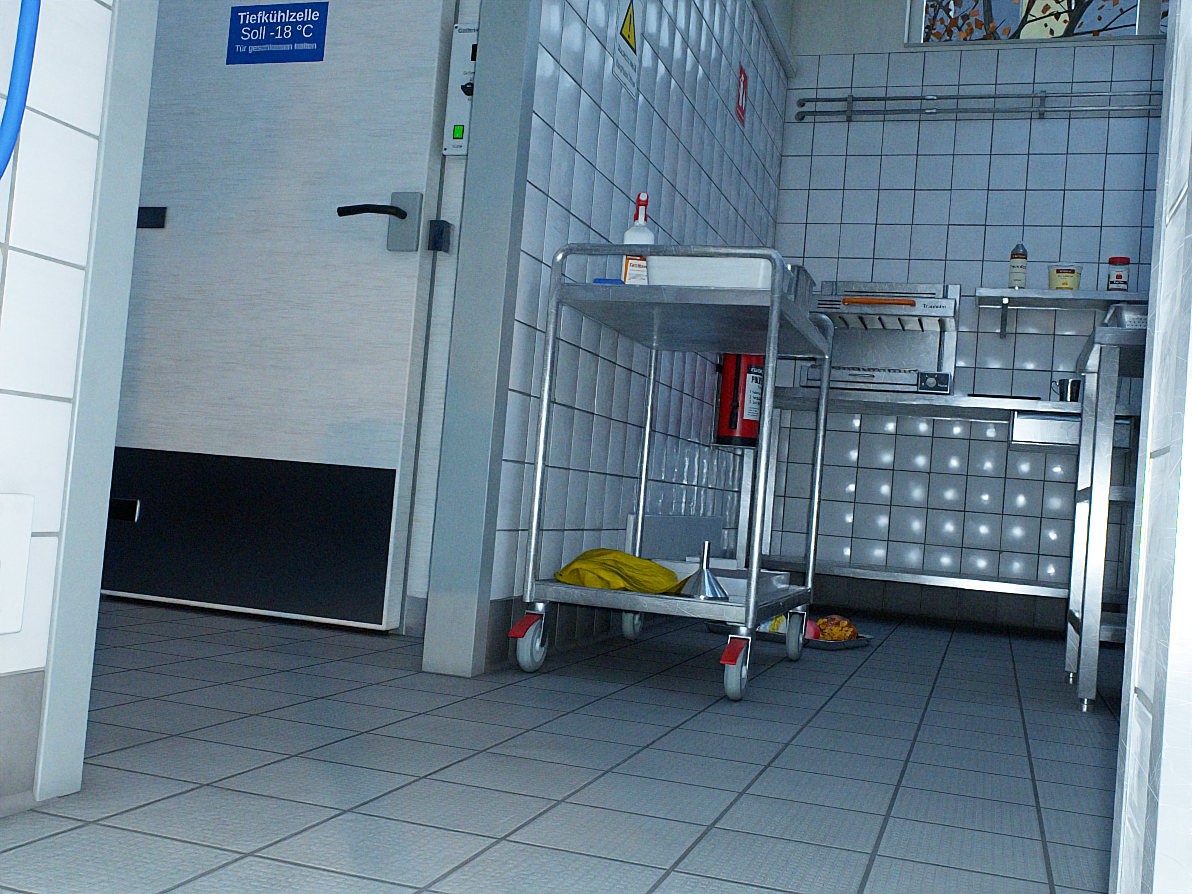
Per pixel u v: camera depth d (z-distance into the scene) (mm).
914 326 4933
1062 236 5018
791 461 5306
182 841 1269
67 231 1350
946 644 3998
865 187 5280
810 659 3283
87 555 1405
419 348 3068
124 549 3249
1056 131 5051
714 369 4438
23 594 1298
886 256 5234
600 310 2794
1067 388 4497
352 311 3081
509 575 2671
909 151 5231
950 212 5162
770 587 2972
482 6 2572
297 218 3148
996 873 1404
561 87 2768
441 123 3098
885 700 2660
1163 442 723
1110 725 2576
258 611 3112
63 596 1373
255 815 1385
